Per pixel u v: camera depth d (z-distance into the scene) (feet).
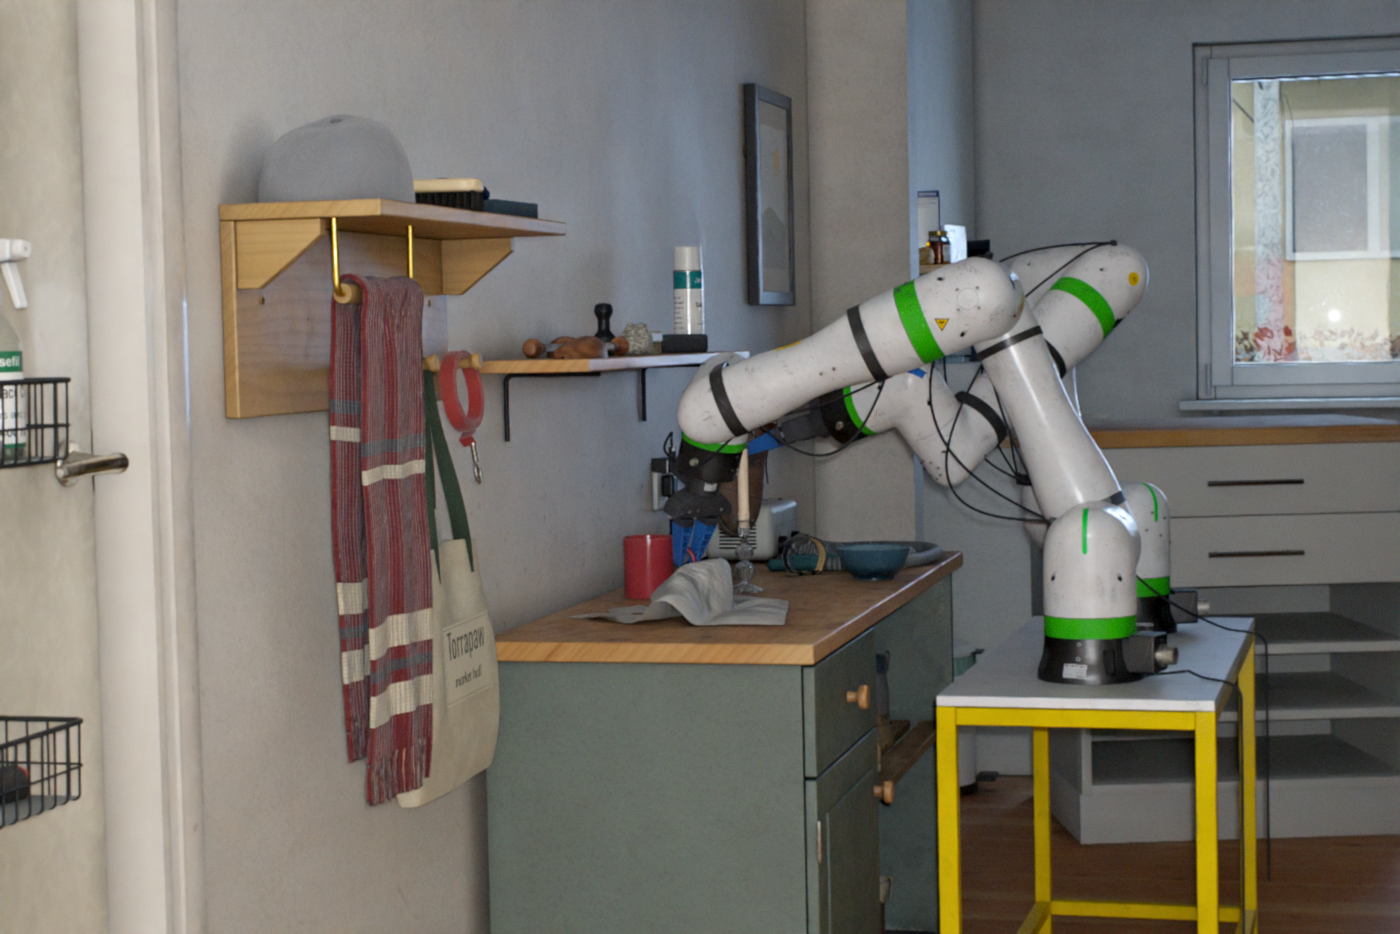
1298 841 18.121
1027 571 20.903
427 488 10.151
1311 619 19.551
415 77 10.811
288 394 9.322
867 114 18.841
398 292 9.294
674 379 15.030
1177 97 27.236
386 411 9.189
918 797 15.444
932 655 15.370
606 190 13.651
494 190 11.821
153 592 8.379
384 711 9.119
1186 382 27.389
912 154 18.959
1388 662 18.617
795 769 11.022
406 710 9.284
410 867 10.673
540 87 12.524
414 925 10.713
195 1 8.718
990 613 21.001
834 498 19.076
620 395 13.886
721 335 16.198
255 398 9.036
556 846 11.323
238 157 9.050
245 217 8.854
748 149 16.875
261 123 9.248
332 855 9.844
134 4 8.272
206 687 8.757
